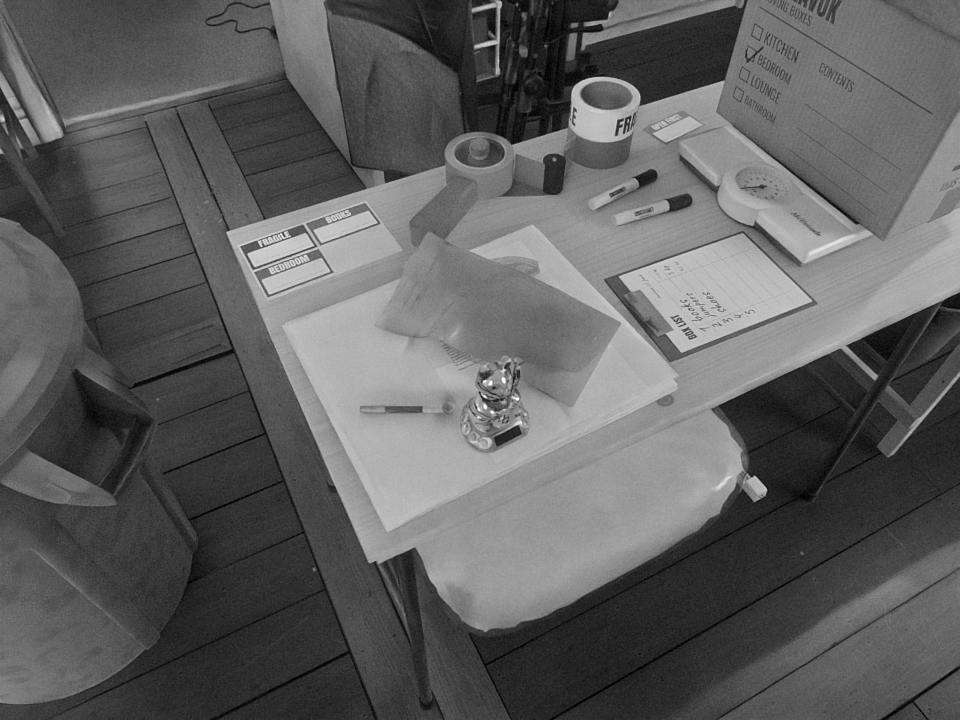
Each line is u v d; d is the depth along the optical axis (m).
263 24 2.933
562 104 1.570
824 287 0.988
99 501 0.988
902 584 1.491
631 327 0.923
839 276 1.001
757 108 1.087
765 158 1.100
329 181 2.304
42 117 2.362
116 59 2.755
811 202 1.038
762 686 1.365
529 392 0.857
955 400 1.785
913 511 1.595
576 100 1.097
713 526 1.569
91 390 1.015
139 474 1.238
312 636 1.416
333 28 1.485
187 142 2.428
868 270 1.009
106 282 2.015
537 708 1.338
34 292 0.979
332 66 2.119
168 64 2.736
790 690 1.361
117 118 2.512
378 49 1.504
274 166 2.350
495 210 1.083
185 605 1.453
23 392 0.900
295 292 0.974
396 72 1.526
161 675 1.369
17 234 1.084
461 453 0.804
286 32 2.413
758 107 1.085
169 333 1.890
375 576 1.493
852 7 0.892
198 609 1.448
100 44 2.824
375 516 0.769
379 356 0.890
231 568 1.502
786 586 1.486
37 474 0.907
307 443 1.692
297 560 1.513
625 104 1.135
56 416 0.952
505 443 0.807
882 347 1.854
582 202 1.096
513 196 1.102
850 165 0.978
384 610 1.449
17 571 1.011
